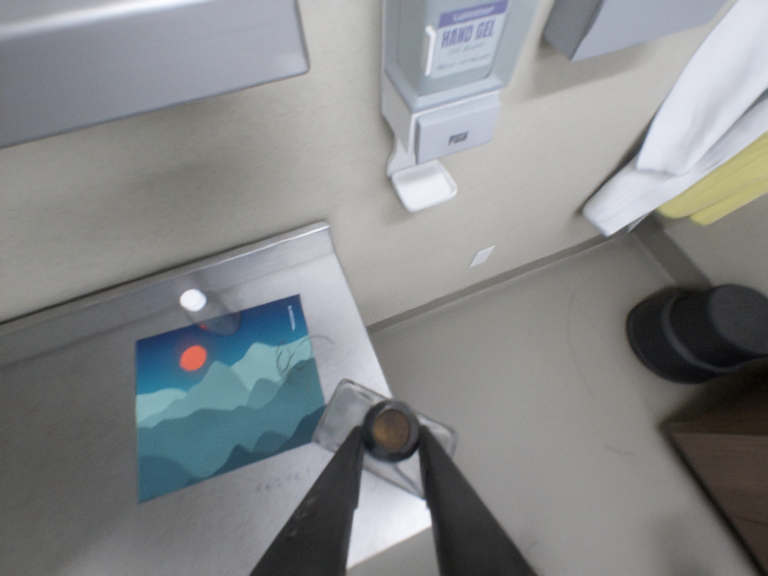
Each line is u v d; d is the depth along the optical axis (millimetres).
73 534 486
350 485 108
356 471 116
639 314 1490
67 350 599
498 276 1507
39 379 578
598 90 603
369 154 520
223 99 361
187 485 513
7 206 372
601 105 648
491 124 401
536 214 1023
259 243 581
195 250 558
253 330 617
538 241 1281
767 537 1046
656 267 1673
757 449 982
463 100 373
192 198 461
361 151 508
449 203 753
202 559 475
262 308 636
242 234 569
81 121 95
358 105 434
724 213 1177
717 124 707
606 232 1073
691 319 1259
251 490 511
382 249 825
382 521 496
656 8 397
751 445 994
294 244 605
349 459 121
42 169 352
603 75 572
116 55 85
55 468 521
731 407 1237
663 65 613
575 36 402
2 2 77
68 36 79
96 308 545
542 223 1117
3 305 499
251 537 487
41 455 529
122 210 434
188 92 100
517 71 489
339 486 105
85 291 542
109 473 519
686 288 1586
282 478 518
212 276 593
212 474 519
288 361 594
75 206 404
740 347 1143
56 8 77
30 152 333
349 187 570
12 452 530
